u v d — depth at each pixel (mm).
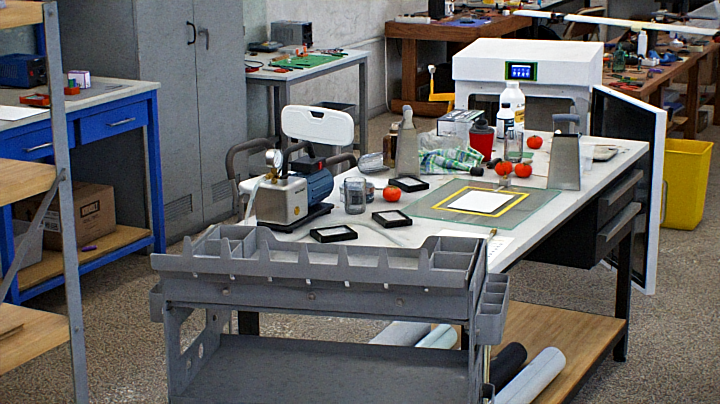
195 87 5915
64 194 2146
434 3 8662
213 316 2800
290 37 7216
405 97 8889
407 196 3615
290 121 5565
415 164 3783
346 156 5252
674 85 10042
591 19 7287
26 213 5245
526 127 5979
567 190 3664
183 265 2357
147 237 5464
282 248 2764
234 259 2331
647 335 4745
